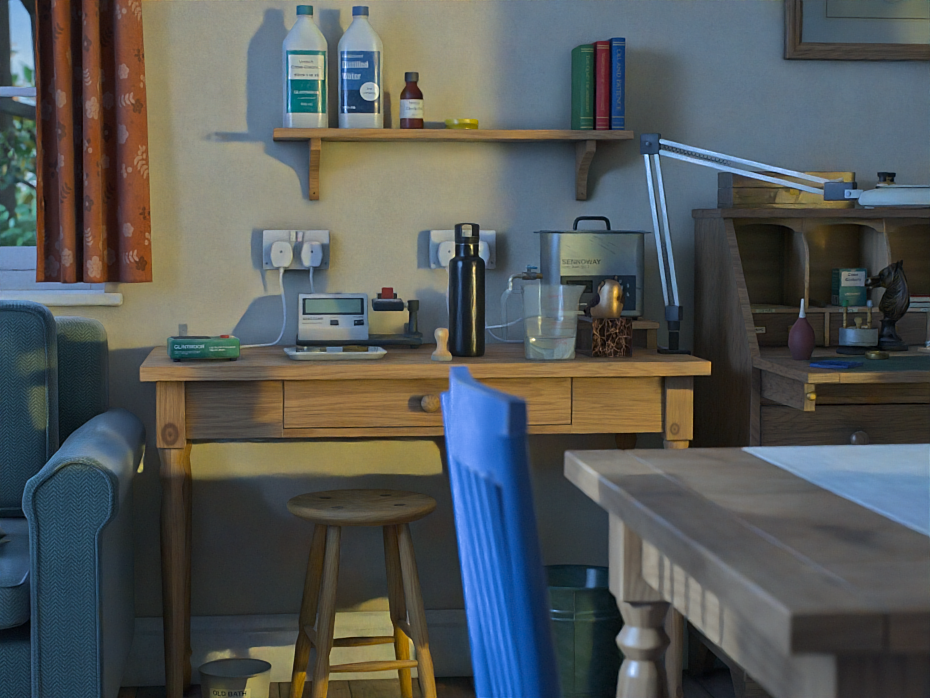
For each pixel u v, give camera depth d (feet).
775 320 12.406
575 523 13.077
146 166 12.259
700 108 12.961
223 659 12.264
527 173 12.843
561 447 13.022
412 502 11.542
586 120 12.415
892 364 10.928
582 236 12.128
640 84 12.895
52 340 11.514
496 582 5.521
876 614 4.162
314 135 12.152
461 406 5.421
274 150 12.613
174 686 11.011
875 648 4.168
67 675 9.800
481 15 12.720
